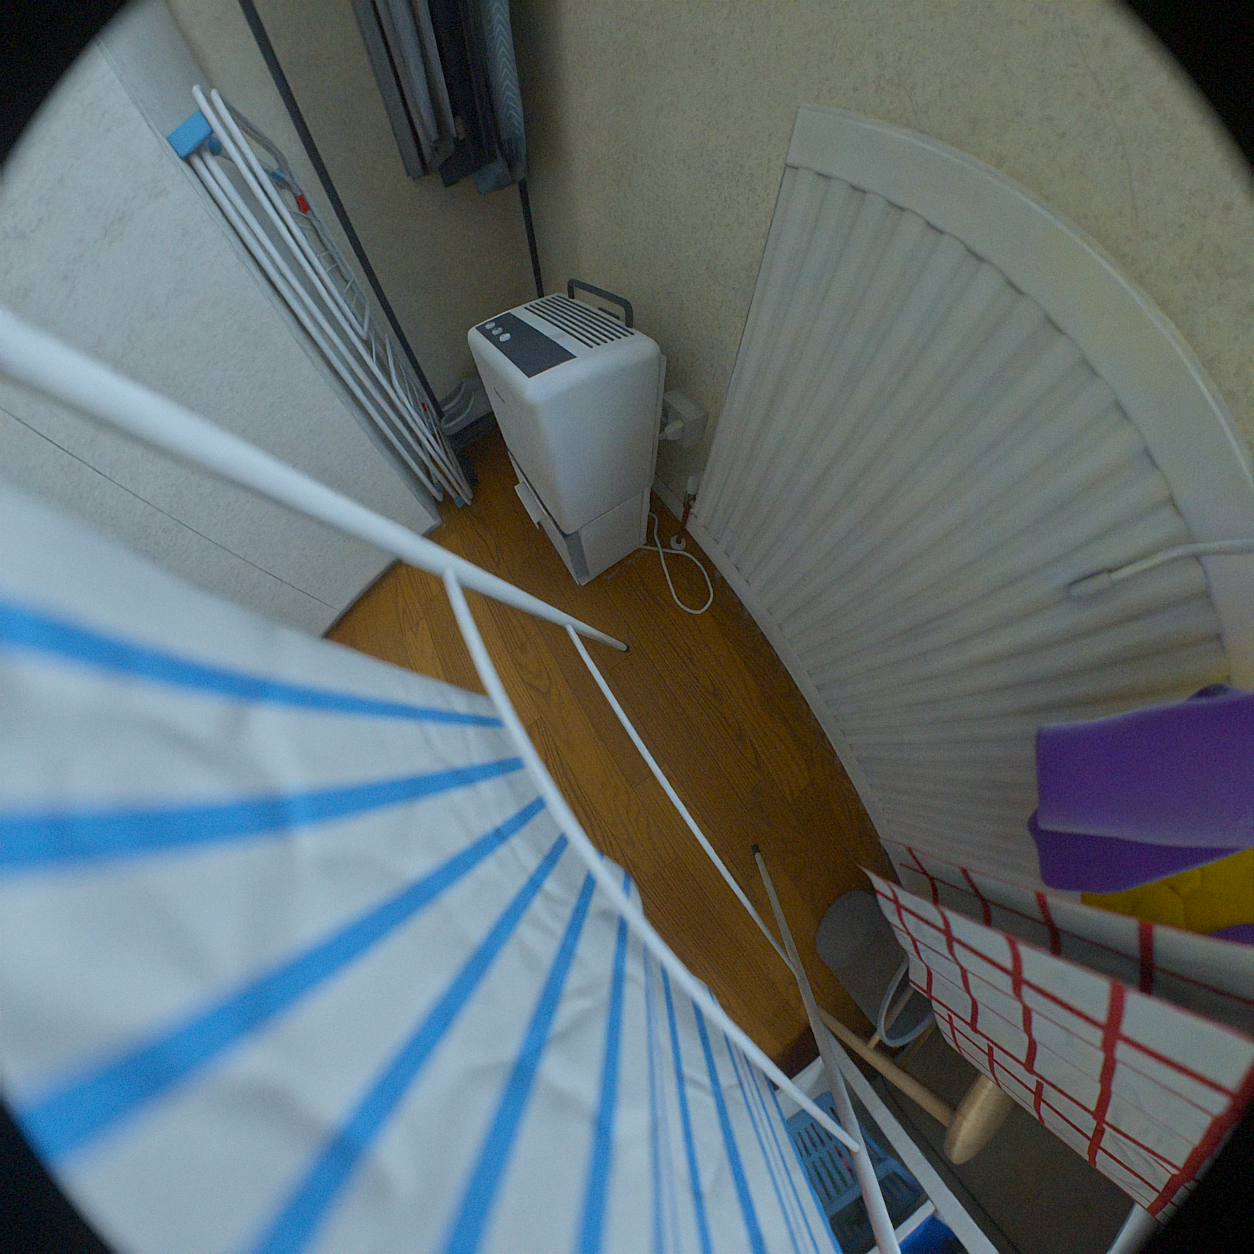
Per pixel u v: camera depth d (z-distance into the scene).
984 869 0.189
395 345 0.579
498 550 0.767
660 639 0.701
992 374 0.073
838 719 0.451
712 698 0.664
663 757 0.631
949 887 0.104
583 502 0.464
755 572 0.491
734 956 0.489
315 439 0.324
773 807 0.593
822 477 0.271
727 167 0.135
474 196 0.351
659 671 0.681
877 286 0.103
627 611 0.719
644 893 0.545
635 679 0.676
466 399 0.703
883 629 0.283
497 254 0.538
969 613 0.169
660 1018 0.108
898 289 0.094
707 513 0.521
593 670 0.320
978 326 0.064
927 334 0.098
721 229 0.206
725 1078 0.076
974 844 0.206
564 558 0.657
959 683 0.199
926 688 0.247
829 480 0.265
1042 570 0.092
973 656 0.174
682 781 0.616
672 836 0.583
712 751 0.633
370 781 0.060
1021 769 0.135
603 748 0.636
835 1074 0.092
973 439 0.108
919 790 0.298
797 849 0.561
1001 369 0.066
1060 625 0.084
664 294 0.354
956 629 0.186
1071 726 0.051
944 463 0.139
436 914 0.058
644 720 0.652
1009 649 0.134
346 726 0.061
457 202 0.343
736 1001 0.447
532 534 0.778
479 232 0.450
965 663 0.186
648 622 0.712
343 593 0.617
